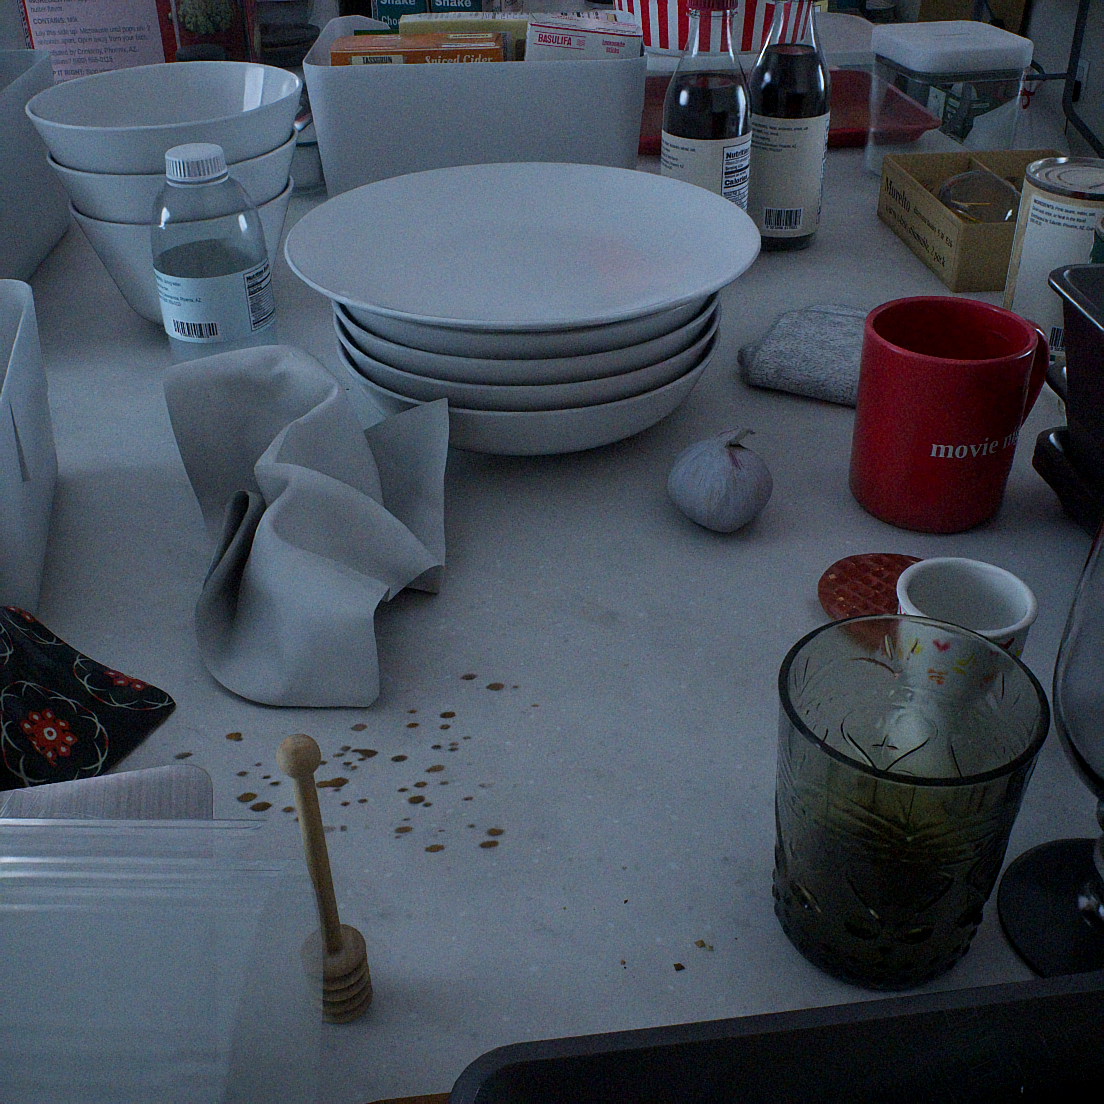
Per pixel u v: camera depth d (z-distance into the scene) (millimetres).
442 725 525
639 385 661
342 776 501
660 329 654
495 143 938
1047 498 668
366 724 527
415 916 442
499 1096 287
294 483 561
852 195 1089
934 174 1030
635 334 643
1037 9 3967
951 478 618
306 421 589
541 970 422
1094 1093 311
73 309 903
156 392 789
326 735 521
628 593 602
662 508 665
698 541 638
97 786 396
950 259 902
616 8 1201
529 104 921
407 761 508
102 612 595
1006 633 453
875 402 622
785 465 701
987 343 649
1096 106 3721
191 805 388
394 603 598
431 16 978
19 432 560
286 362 612
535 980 419
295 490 561
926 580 493
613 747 513
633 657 561
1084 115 3787
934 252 930
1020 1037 302
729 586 605
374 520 577
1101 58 3666
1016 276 797
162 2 1302
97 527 658
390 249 732
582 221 772
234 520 574
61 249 1008
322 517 572
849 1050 297
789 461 705
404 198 779
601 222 768
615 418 664
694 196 762
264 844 471
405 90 913
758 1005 409
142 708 527
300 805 363
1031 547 630
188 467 633
